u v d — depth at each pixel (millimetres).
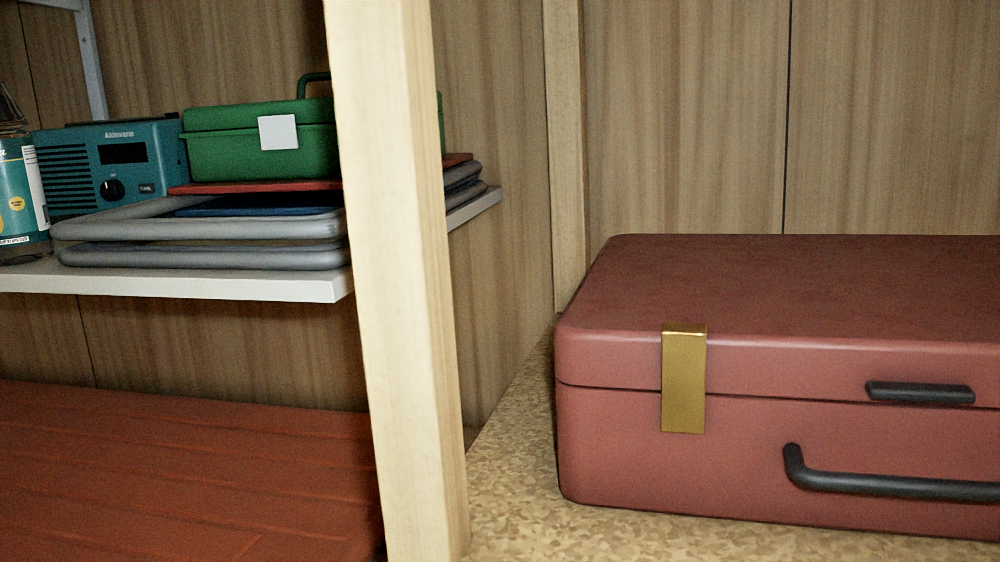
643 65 906
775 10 844
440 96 866
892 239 666
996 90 797
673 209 945
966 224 846
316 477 942
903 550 437
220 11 1056
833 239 680
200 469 978
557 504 518
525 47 942
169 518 864
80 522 861
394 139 376
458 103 990
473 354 1092
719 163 912
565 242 924
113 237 619
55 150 894
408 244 390
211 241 732
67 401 1236
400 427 425
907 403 425
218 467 981
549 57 865
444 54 976
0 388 1313
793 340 437
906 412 426
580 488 507
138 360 1299
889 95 833
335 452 1006
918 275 547
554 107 880
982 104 806
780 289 535
